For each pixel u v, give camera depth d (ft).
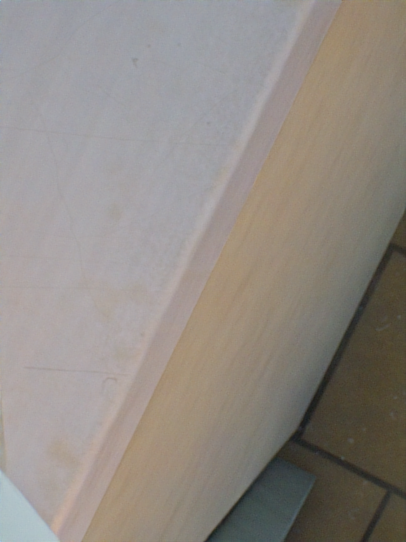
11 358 0.737
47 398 0.733
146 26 0.720
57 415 0.732
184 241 0.716
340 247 1.778
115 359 0.725
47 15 0.731
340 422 3.647
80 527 0.794
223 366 1.129
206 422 1.215
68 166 0.729
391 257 3.615
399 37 1.229
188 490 1.369
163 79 0.718
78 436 0.729
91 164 0.727
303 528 3.670
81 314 0.728
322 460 3.658
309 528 3.666
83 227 0.728
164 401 0.895
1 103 0.737
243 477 2.186
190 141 0.715
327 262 1.685
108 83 0.724
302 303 1.615
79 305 0.729
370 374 3.629
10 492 0.282
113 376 0.725
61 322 0.731
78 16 0.728
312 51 0.773
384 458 3.622
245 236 0.888
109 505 0.882
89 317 0.728
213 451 1.426
